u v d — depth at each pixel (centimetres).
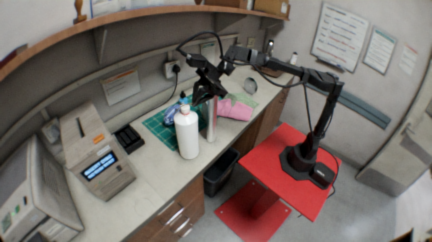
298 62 159.5
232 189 142.0
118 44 52.7
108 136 36.0
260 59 43.1
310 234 103.5
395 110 100.9
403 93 87.1
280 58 170.8
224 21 88.5
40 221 12.5
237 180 150.4
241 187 144.4
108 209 38.8
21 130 22.4
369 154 142.4
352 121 145.8
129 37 55.4
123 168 43.0
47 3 15.9
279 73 144.3
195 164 60.4
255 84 100.0
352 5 88.5
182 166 58.9
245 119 82.9
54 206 20.0
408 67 72.1
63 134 32.6
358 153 153.7
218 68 45.3
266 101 101.7
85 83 47.2
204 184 119.4
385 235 74.4
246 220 116.9
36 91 27.1
